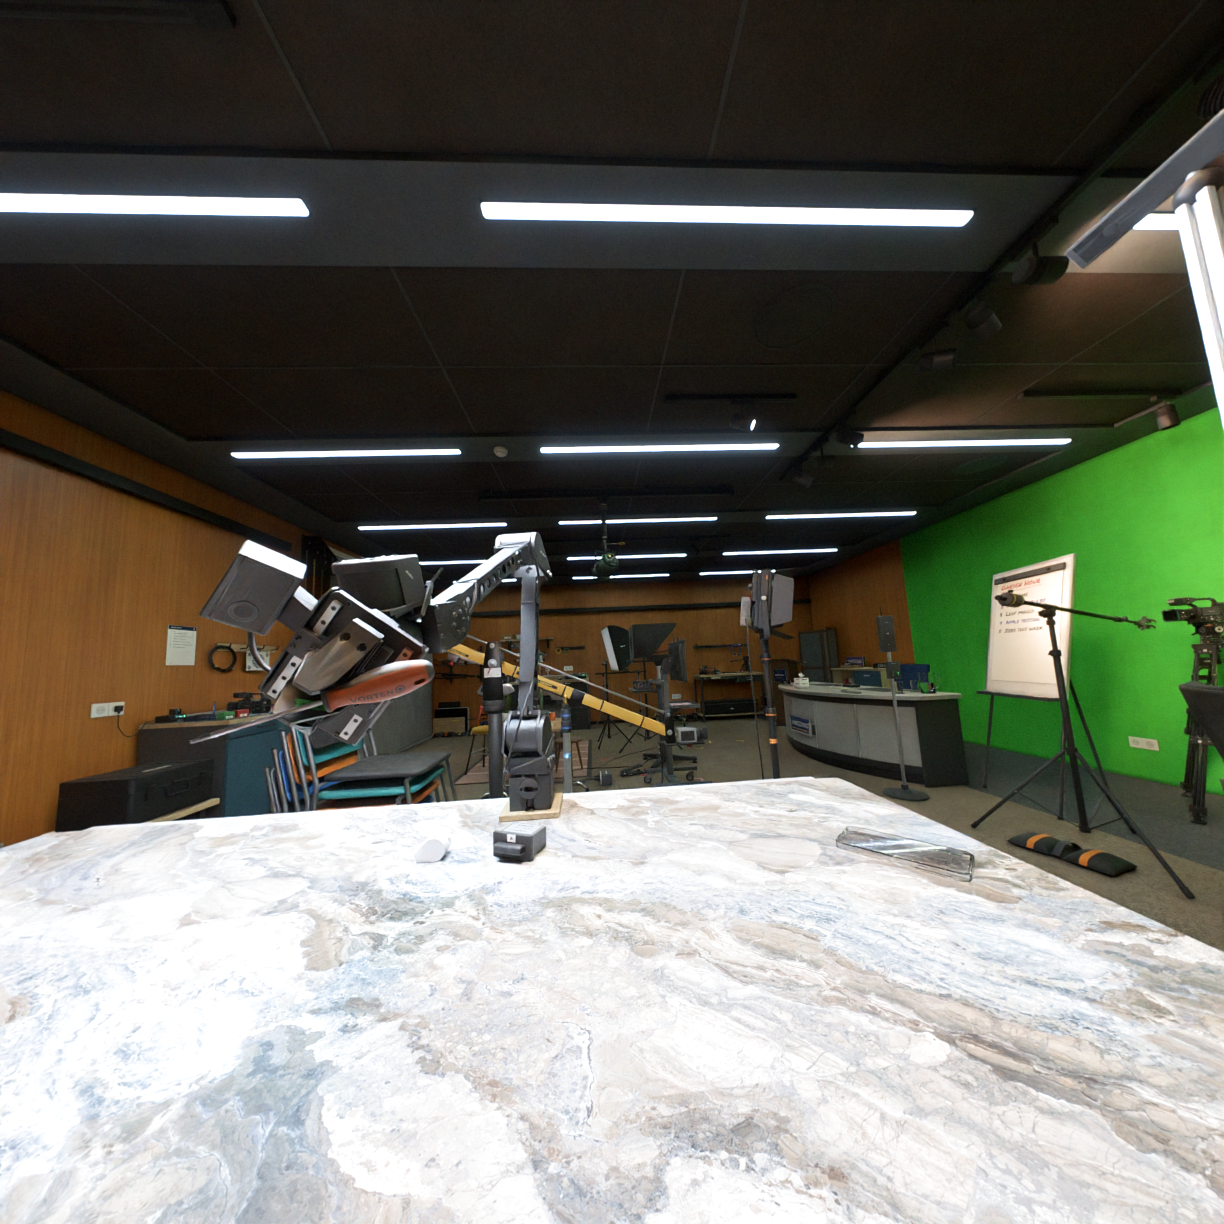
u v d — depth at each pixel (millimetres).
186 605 3059
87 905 558
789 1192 226
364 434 2728
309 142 1225
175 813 2354
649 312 1878
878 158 1331
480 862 629
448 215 1415
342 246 1501
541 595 7932
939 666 5196
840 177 1357
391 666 308
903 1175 231
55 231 1407
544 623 7875
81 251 1476
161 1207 232
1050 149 1329
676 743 2722
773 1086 282
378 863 642
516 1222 219
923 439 3084
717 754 4831
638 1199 226
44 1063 325
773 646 8062
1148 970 365
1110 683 3480
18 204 1317
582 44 1057
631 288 1753
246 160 1239
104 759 2511
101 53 1034
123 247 1469
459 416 2582
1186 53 1125
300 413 2480
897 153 1320
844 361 2254
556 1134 259
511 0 982
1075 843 2176
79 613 2418
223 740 2709
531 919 481
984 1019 325
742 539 5578
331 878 601
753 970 387
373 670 303
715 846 646
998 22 1052
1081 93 1196
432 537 4888
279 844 733
